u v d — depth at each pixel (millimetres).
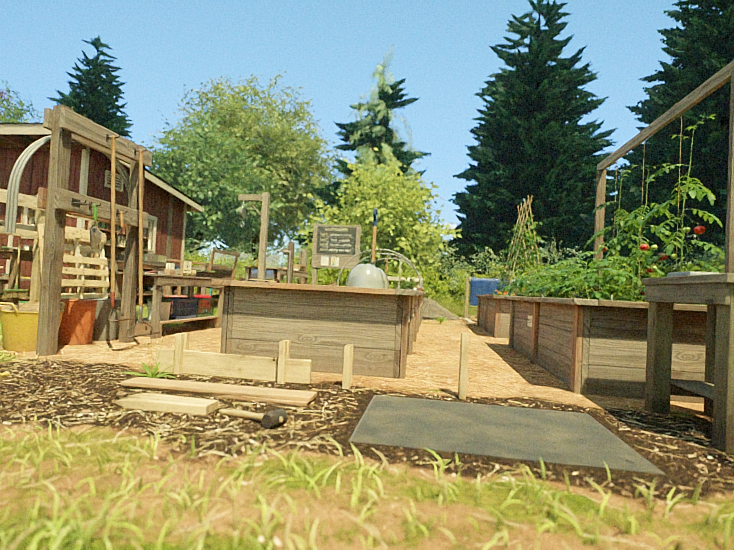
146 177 10004
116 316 4100
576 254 15099
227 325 3194
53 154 3181
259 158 25284
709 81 3105
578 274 3525
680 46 13551
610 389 2812
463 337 2531
